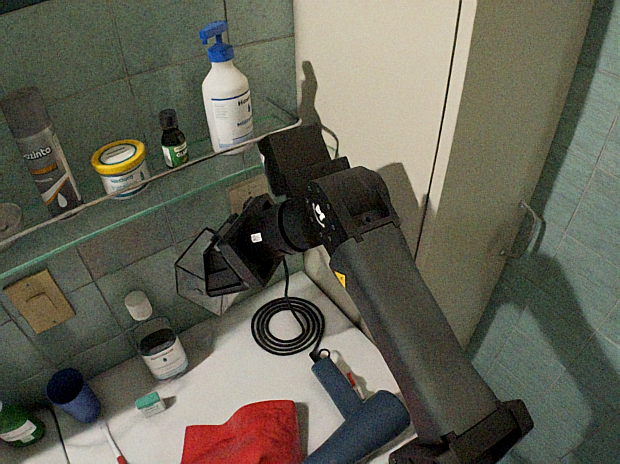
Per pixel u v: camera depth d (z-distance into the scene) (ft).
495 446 1.085
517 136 1.825
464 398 0.926
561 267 2.449
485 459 1.037
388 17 1.475
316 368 2.396
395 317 1.004
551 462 3.155
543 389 2.965
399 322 0.999
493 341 3.282
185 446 2.154
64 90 1.528
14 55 1.330
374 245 1.071
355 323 2.851
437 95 1.455
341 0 1.638
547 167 2.272
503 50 1.377
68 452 2.090
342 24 1.703
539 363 2.911
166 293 2.508
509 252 2.571
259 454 1.886
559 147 2.153
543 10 1.394
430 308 1.028
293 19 1.982
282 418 2.131
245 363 2.589
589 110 1.907
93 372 2.481
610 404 2.431
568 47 1.682
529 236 2.371
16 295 1.840
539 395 3.026
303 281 3.106
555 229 2.388
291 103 2.282
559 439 2.982
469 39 1.238
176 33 1.685
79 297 2.123
